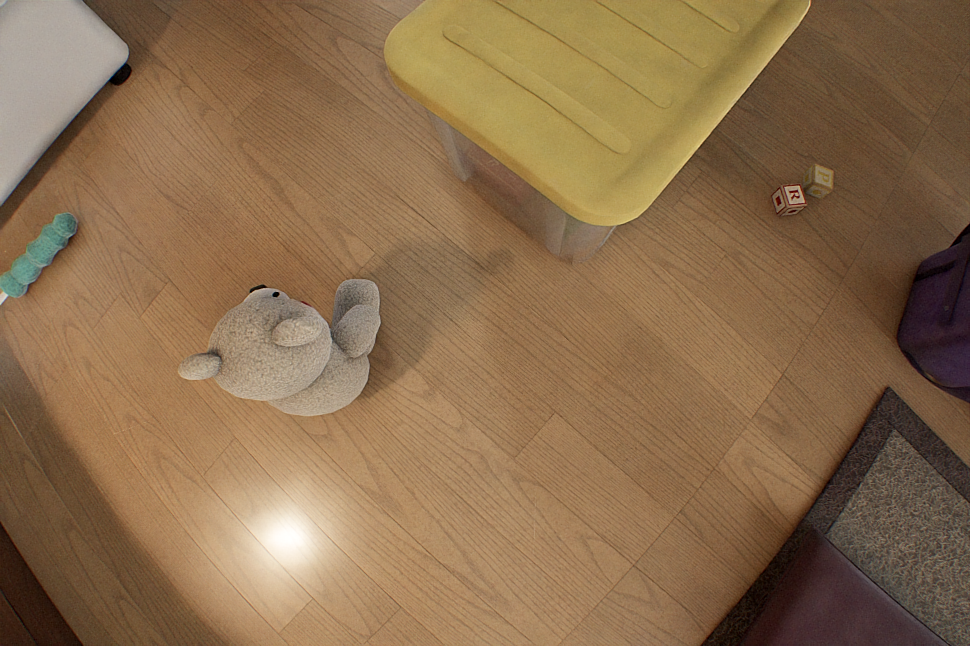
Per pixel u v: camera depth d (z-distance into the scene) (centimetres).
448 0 44.5
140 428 64.8
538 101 42.0
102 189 72.9
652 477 58.8
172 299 67.9
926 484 54.2
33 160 69.2
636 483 58.8
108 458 64.3
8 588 55.9
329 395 51.8
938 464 54.5
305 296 66.3
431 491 60.5
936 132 63.9
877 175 63.4
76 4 58.9
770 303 61.4
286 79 73.3
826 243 62.2
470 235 66.0
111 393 66.1
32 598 58.5
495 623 56.9
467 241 65.9
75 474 64.3
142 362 66.5
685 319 61.9
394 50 43.7
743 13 42.6
